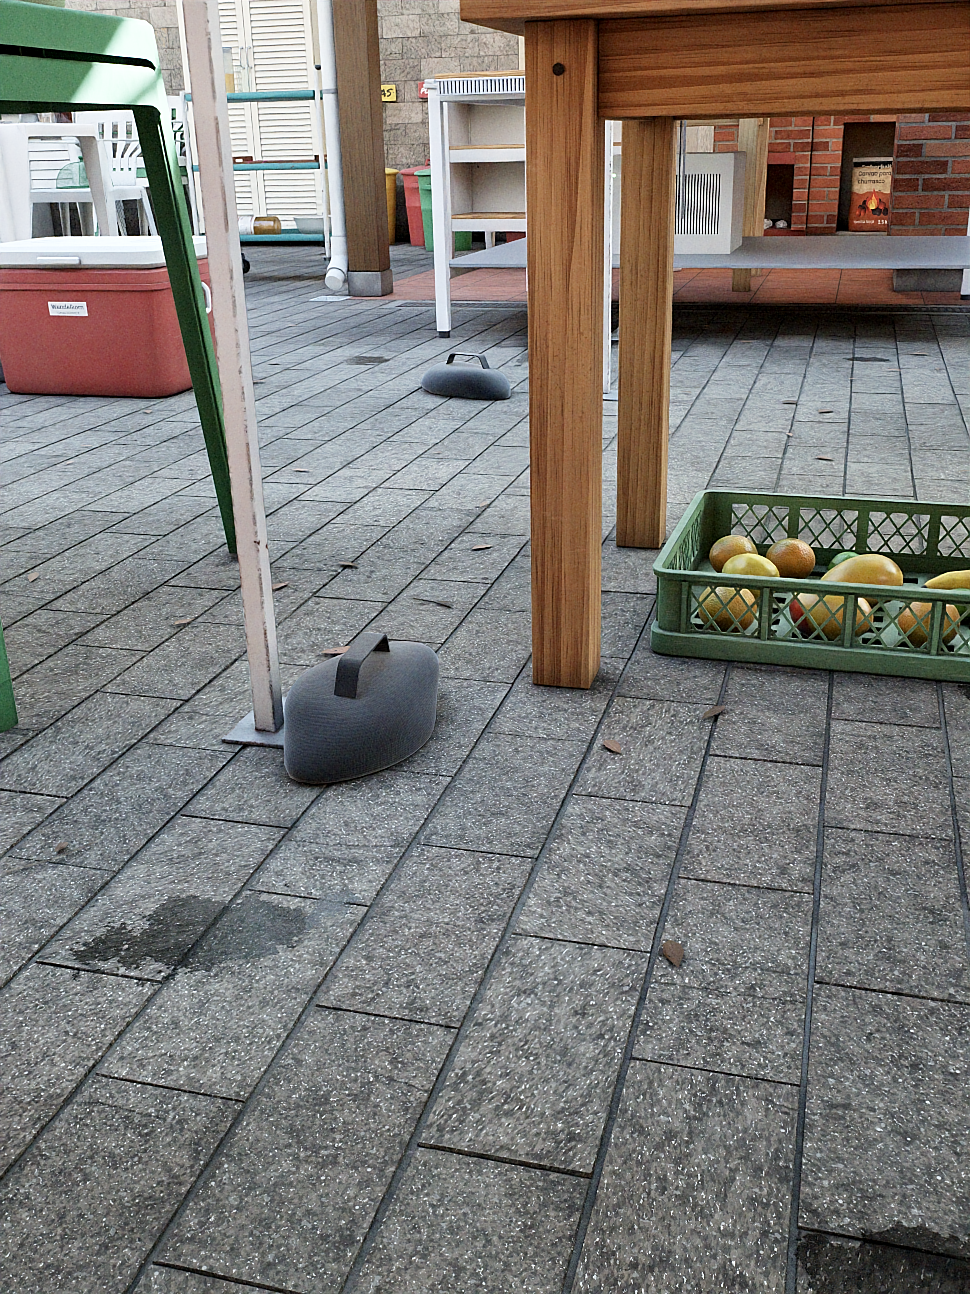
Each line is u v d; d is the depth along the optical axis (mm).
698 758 1329
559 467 1409
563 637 1482
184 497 2365
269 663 1371
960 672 1485
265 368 3702
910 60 1196
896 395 3110
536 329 1360
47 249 3206
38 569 1982
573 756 1339
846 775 1287
